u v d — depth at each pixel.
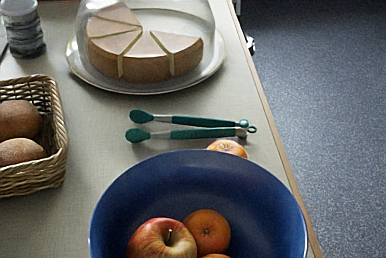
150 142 0.752
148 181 0.595
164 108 0.816
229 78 0.883
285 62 2.264
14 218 0.638
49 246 0.606
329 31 2.485
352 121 1.950
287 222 0.549
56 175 0.656
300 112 1.988
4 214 0.643
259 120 0.796
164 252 0.501
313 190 1.670
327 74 2.196
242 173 0.594
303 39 2.422
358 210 1.607
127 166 0.713
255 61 2.267
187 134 0.743
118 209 0.567
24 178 0.632
